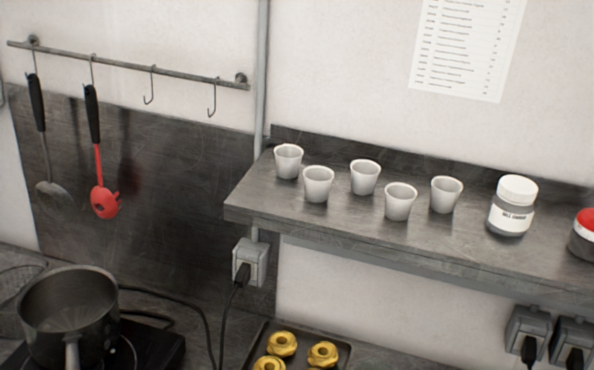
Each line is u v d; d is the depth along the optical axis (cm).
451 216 91.0
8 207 140.0
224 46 101.8
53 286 115.0
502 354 116.9
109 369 107.6
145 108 113.5
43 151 118.3
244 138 109.0
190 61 105.3
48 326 114.9
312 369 115.3
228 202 90.2
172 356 112.1
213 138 111.1
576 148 92.2
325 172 93.0
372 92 97.8
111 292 115.7
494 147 96.1
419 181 99.6
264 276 120.6
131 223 129.0
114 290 113.7
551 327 104.7
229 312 131.0
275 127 106.0
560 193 95.9
